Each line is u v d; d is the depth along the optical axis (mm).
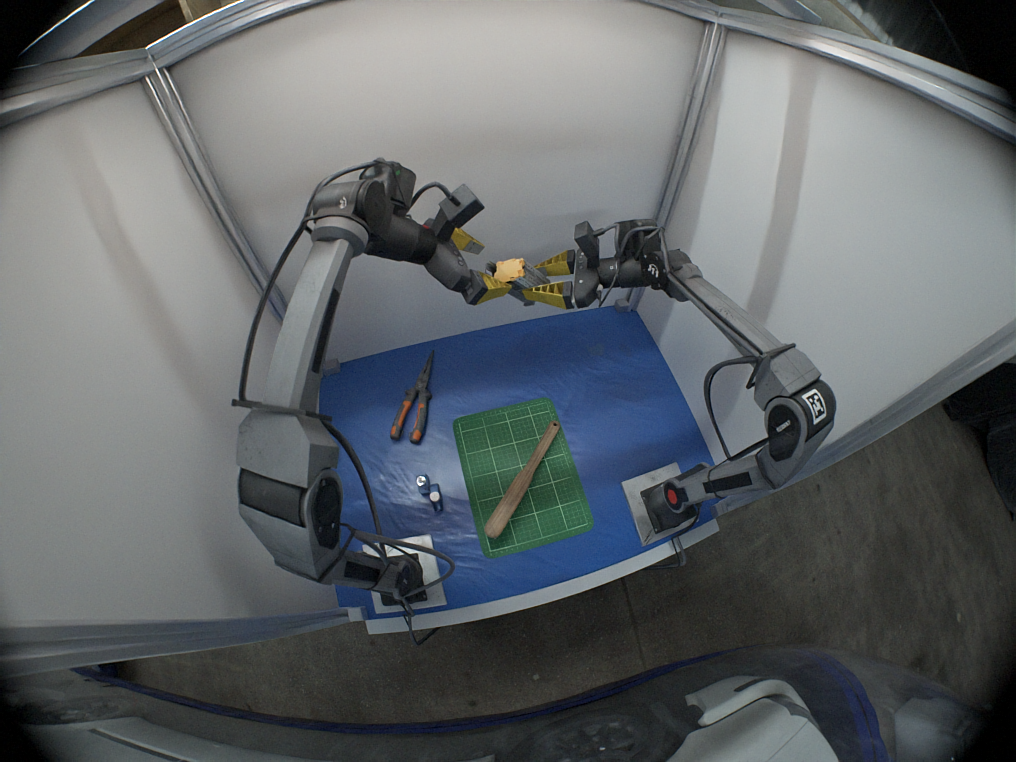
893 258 188
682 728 840
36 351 89
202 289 335
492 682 1036
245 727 757
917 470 1302
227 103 233
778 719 407
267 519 213
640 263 467
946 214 109
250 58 198
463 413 734
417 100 345
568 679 1035
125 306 189
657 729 622
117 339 179
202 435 310
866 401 272
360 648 1083
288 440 216
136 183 177
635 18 255
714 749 413
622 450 690
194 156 253
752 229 412
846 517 1245
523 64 324
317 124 325
